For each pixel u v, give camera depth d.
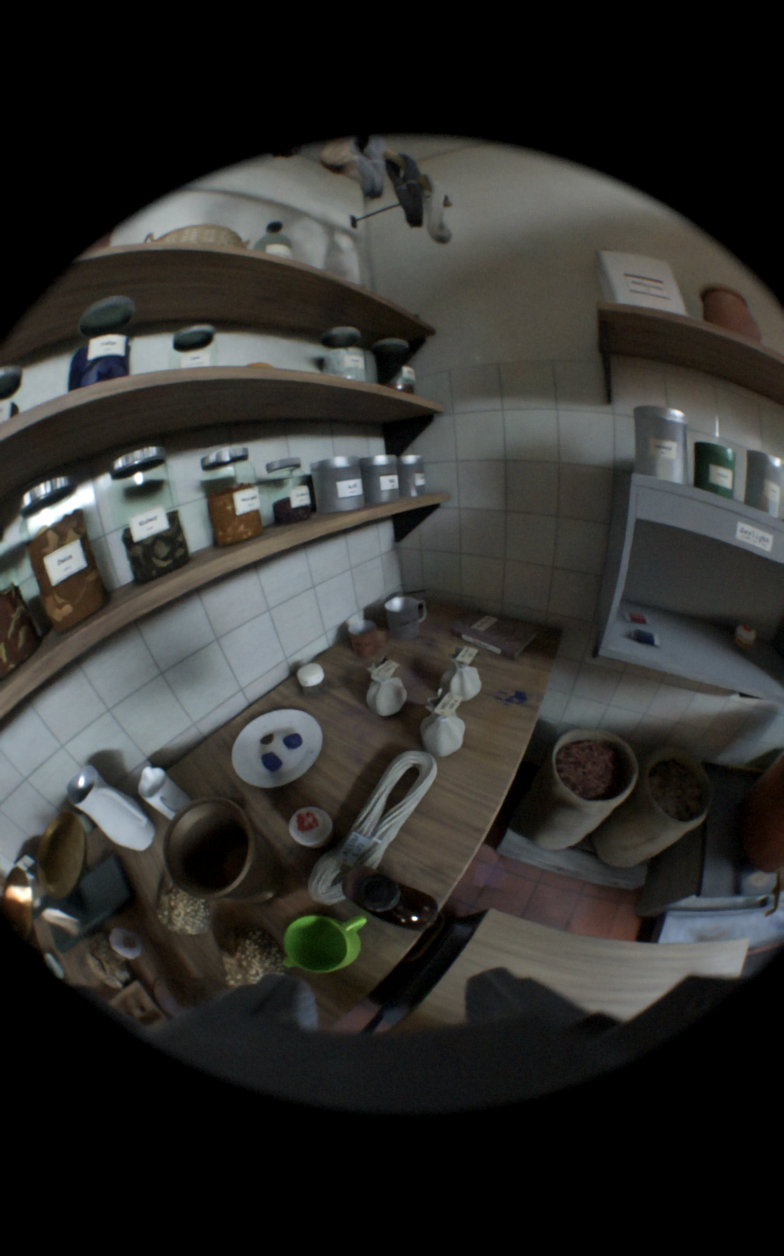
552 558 0.735
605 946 0.128
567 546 0.693
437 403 0.677
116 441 0.230
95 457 0.219
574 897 0.634
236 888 0.180
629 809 0.605
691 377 0.247
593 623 0.743
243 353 0.357
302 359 0.478
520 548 0.777
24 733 0.148
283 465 0.444
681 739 0.667
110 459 0.247
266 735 0.523
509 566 0.825
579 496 0.608
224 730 0.548
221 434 0.416
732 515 0.224
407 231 0.275
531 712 0.542
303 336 0.443
